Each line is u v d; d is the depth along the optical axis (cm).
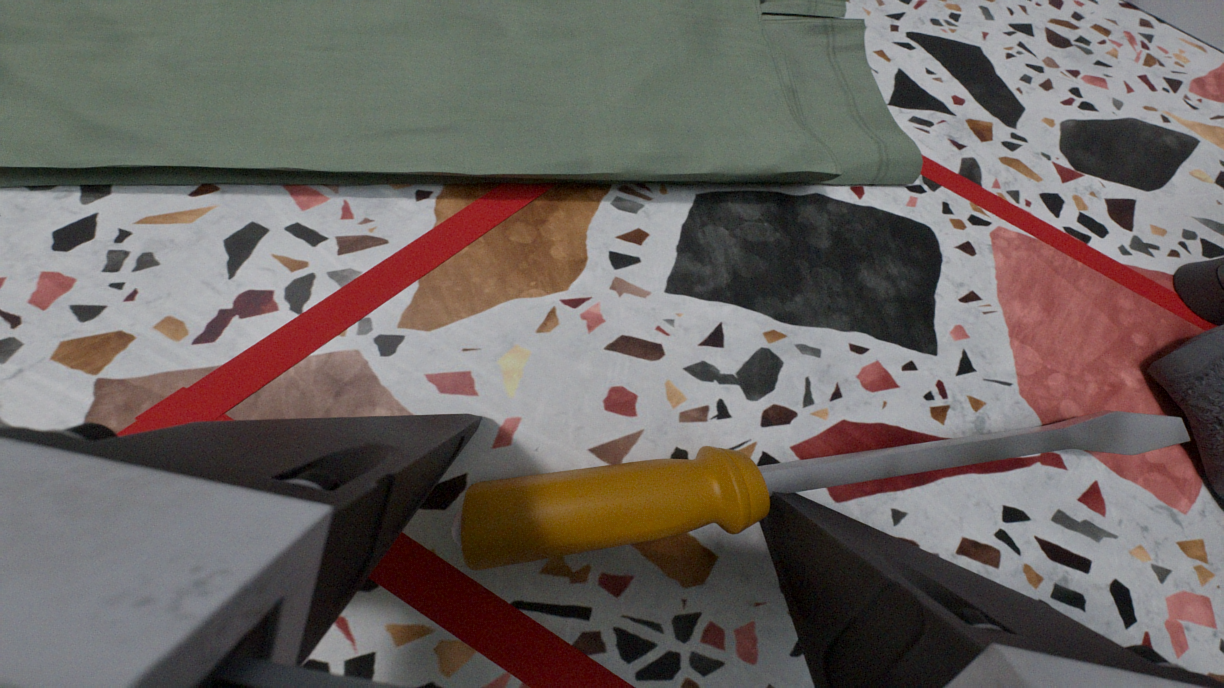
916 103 18.6
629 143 13.2
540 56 15.1
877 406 13.2
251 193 12.5
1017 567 12.1
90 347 10.5
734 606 10.6
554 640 9.8
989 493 12.7
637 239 14.0
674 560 10.8
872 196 16.2
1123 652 5.6
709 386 12.6
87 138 11.2
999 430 13.5
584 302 12.9
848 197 16.0
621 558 10.6
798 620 7.7
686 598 10.5
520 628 9.8
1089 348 15.2
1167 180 19.3
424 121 13.1
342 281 12.0
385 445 6.9
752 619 10.6
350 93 13.3
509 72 14.6
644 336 12.8
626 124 13.8
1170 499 13.6
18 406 9.9
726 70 16.2
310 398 10.8
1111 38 23.0
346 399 11.0
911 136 17.8
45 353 10.3
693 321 13.2
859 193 16.2
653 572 10.6
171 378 10.5
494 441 11.1
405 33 14.5
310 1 14.0
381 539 6.5
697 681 10.0
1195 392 13.6
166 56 12.8
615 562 10.6
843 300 14.4
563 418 11.6
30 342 10.3
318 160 11.8
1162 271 17.2
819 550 7.9
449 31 14.8
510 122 13.4
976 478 12.8
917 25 20.7
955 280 15.4
